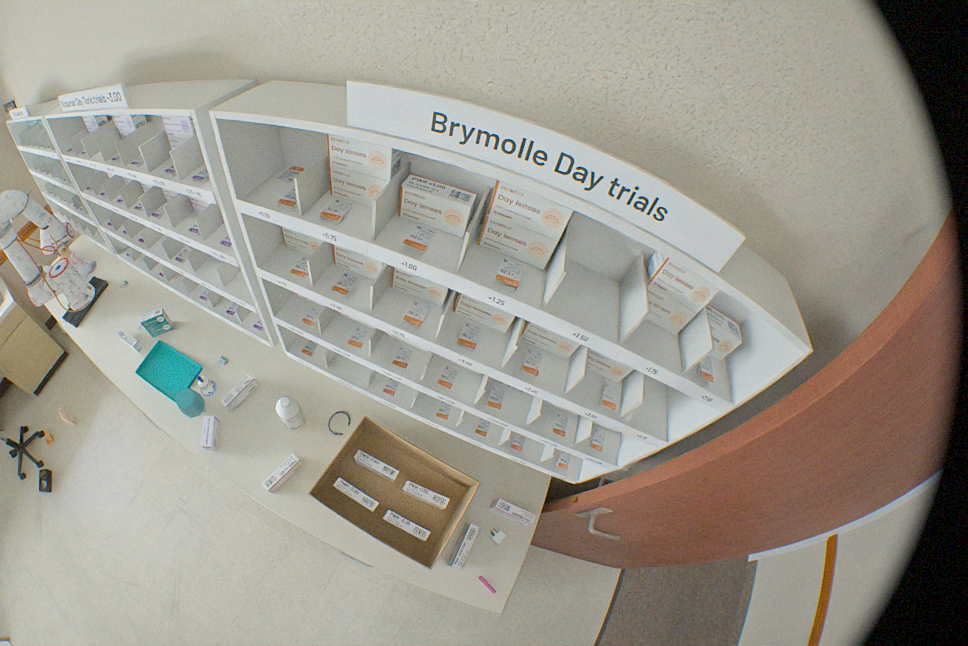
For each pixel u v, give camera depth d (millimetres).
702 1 116
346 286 582
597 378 489
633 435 436
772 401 337
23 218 1650
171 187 544
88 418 1790
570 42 240
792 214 179
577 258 422
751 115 160
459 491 875
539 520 987
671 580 1138
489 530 805
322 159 452
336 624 1233
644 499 539
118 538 1367
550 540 1197
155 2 369
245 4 345
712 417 318
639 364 337
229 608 1237
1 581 900
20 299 1772
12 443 1388
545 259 402
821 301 188
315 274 584
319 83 418
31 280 968
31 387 1710
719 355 324
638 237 243
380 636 1195
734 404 278
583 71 256
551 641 1088
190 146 525
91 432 1735
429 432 987
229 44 411
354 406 1035
